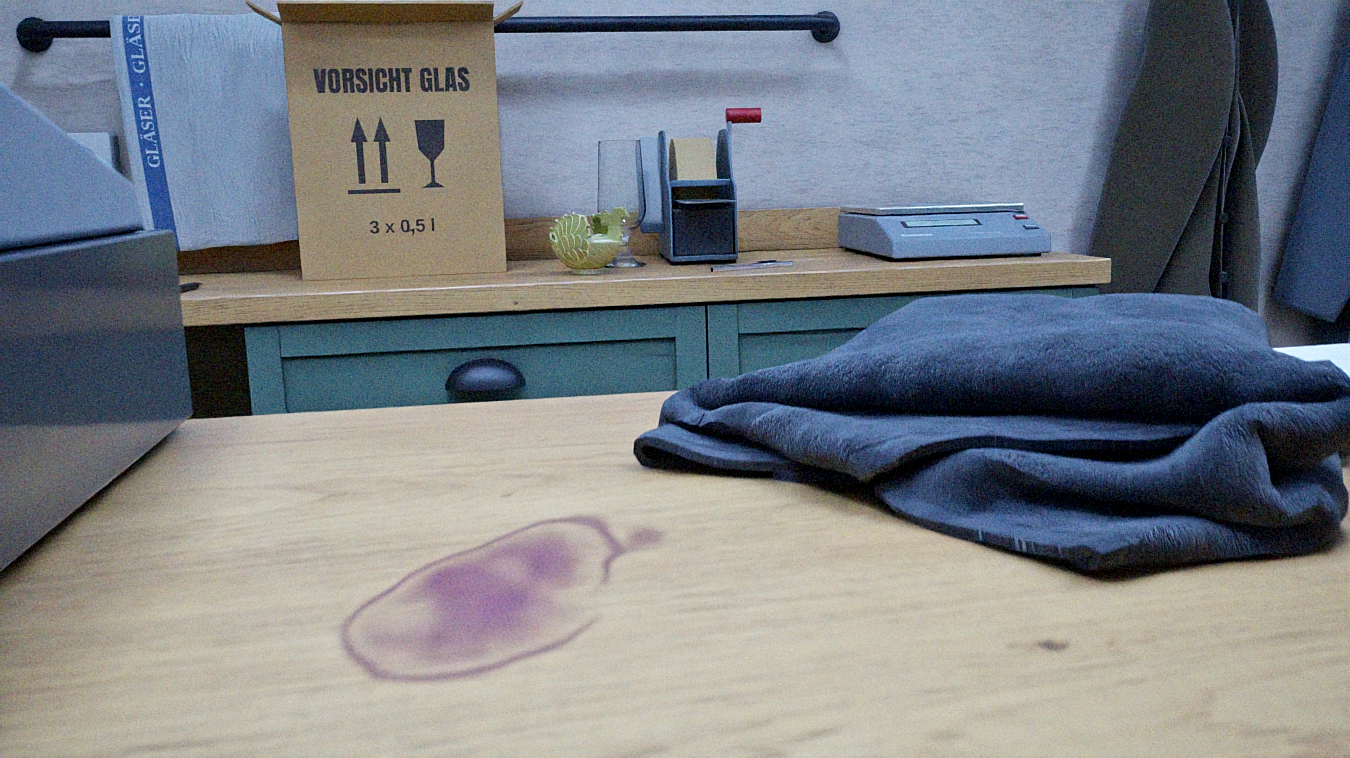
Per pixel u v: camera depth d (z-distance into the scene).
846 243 1.891
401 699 0.257
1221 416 0.339
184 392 0.538
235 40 1.724
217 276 1.761
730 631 0.290
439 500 0.417
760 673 0.265
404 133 1.624
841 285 1.559
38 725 0.249
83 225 0.438
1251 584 0.311
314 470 0.466
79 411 0.400
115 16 1.703
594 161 1.920
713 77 1.930
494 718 0.247
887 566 0.334
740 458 0.434
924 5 1.968
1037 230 1.693
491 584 0.327
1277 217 2.143
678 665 0.271
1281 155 2.124
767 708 0.248
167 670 0.276
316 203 1.614
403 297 1.466
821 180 1.989
